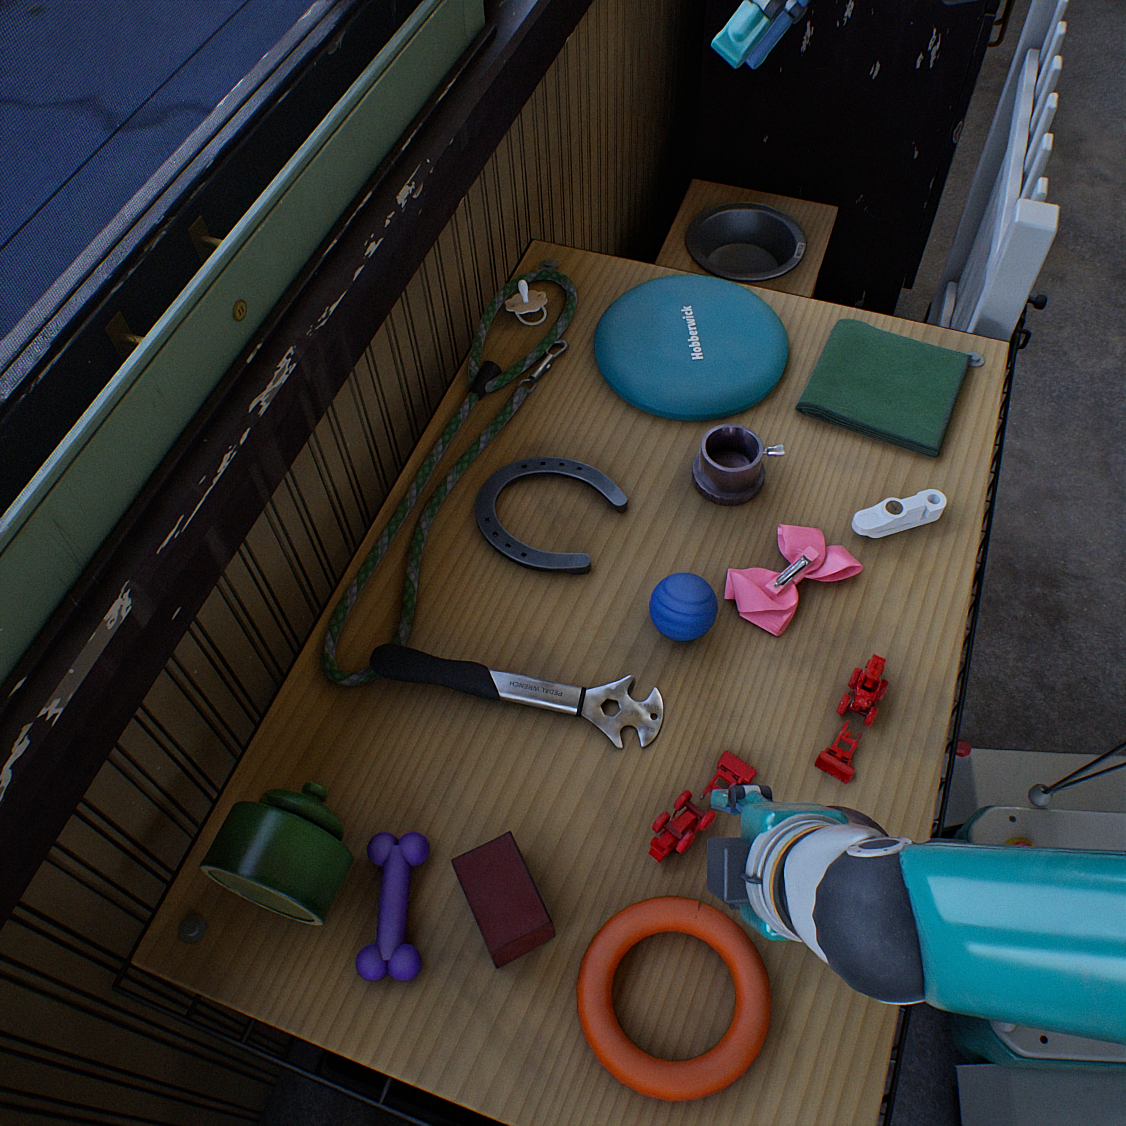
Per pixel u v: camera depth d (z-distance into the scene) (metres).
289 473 0.918
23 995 0.734
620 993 0.735
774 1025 0.718
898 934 0.422
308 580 1.013
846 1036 0.711
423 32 0.881
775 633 0.892
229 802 0.830
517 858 0.744
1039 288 2.072
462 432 1.045
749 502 0.980
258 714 0.990
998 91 2.474
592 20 1.372
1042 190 1.137
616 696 0.864
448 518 0.984
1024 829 1.224
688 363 1.055
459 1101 0.699
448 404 1.067
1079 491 1.778
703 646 0.894
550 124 1.324
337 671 0.882
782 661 0.882
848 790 0.814
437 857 0.798
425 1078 0.708
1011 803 1.308
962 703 0.872
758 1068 0.702
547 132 1.326
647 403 1.041
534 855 0.796
